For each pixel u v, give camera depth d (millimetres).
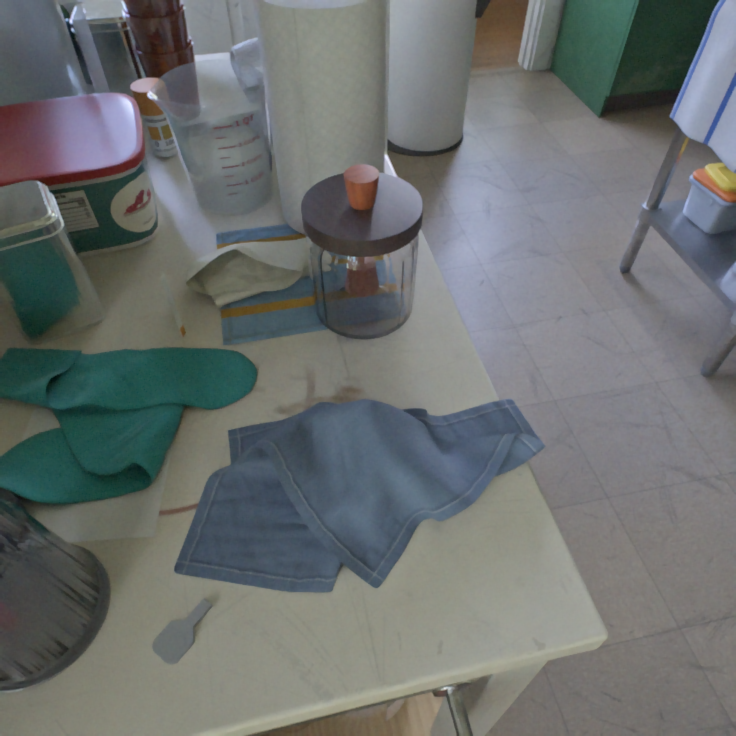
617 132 2575
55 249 497
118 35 796
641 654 1163
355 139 577
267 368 531
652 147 2486
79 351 538
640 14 2337
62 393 504
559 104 2760
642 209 1763
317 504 415
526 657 371
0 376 515
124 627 382
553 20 2846
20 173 558
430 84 2238
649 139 2531
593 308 1828
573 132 2580
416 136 2403
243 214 693
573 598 392
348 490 412
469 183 2314
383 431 422
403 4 2075
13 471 452
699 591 1245
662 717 1093
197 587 399
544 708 1102
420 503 418
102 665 367
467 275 1939
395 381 519
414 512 425
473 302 1850
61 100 660
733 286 1517
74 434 475
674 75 2569
